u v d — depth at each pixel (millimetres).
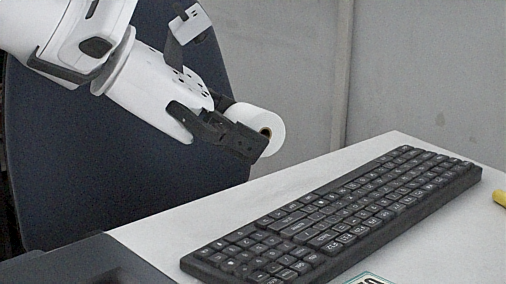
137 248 860
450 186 980
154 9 1211
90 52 666
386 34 1369
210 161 1286
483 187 1024
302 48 1544
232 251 819
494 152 1252
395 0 1334
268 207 959
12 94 1081
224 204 964
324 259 807
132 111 711
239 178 1325
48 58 677
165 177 1249
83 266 612
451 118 1303
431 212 947
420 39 1314
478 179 1033
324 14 1474
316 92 1544
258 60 1657
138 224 911
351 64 1452
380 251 866
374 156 1112
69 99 1143
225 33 1722
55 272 603
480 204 977
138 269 611
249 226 886
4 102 1090
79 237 1178
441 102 1312
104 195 1184
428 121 1343
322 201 932
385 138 1176
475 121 1267
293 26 1549
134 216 1244
